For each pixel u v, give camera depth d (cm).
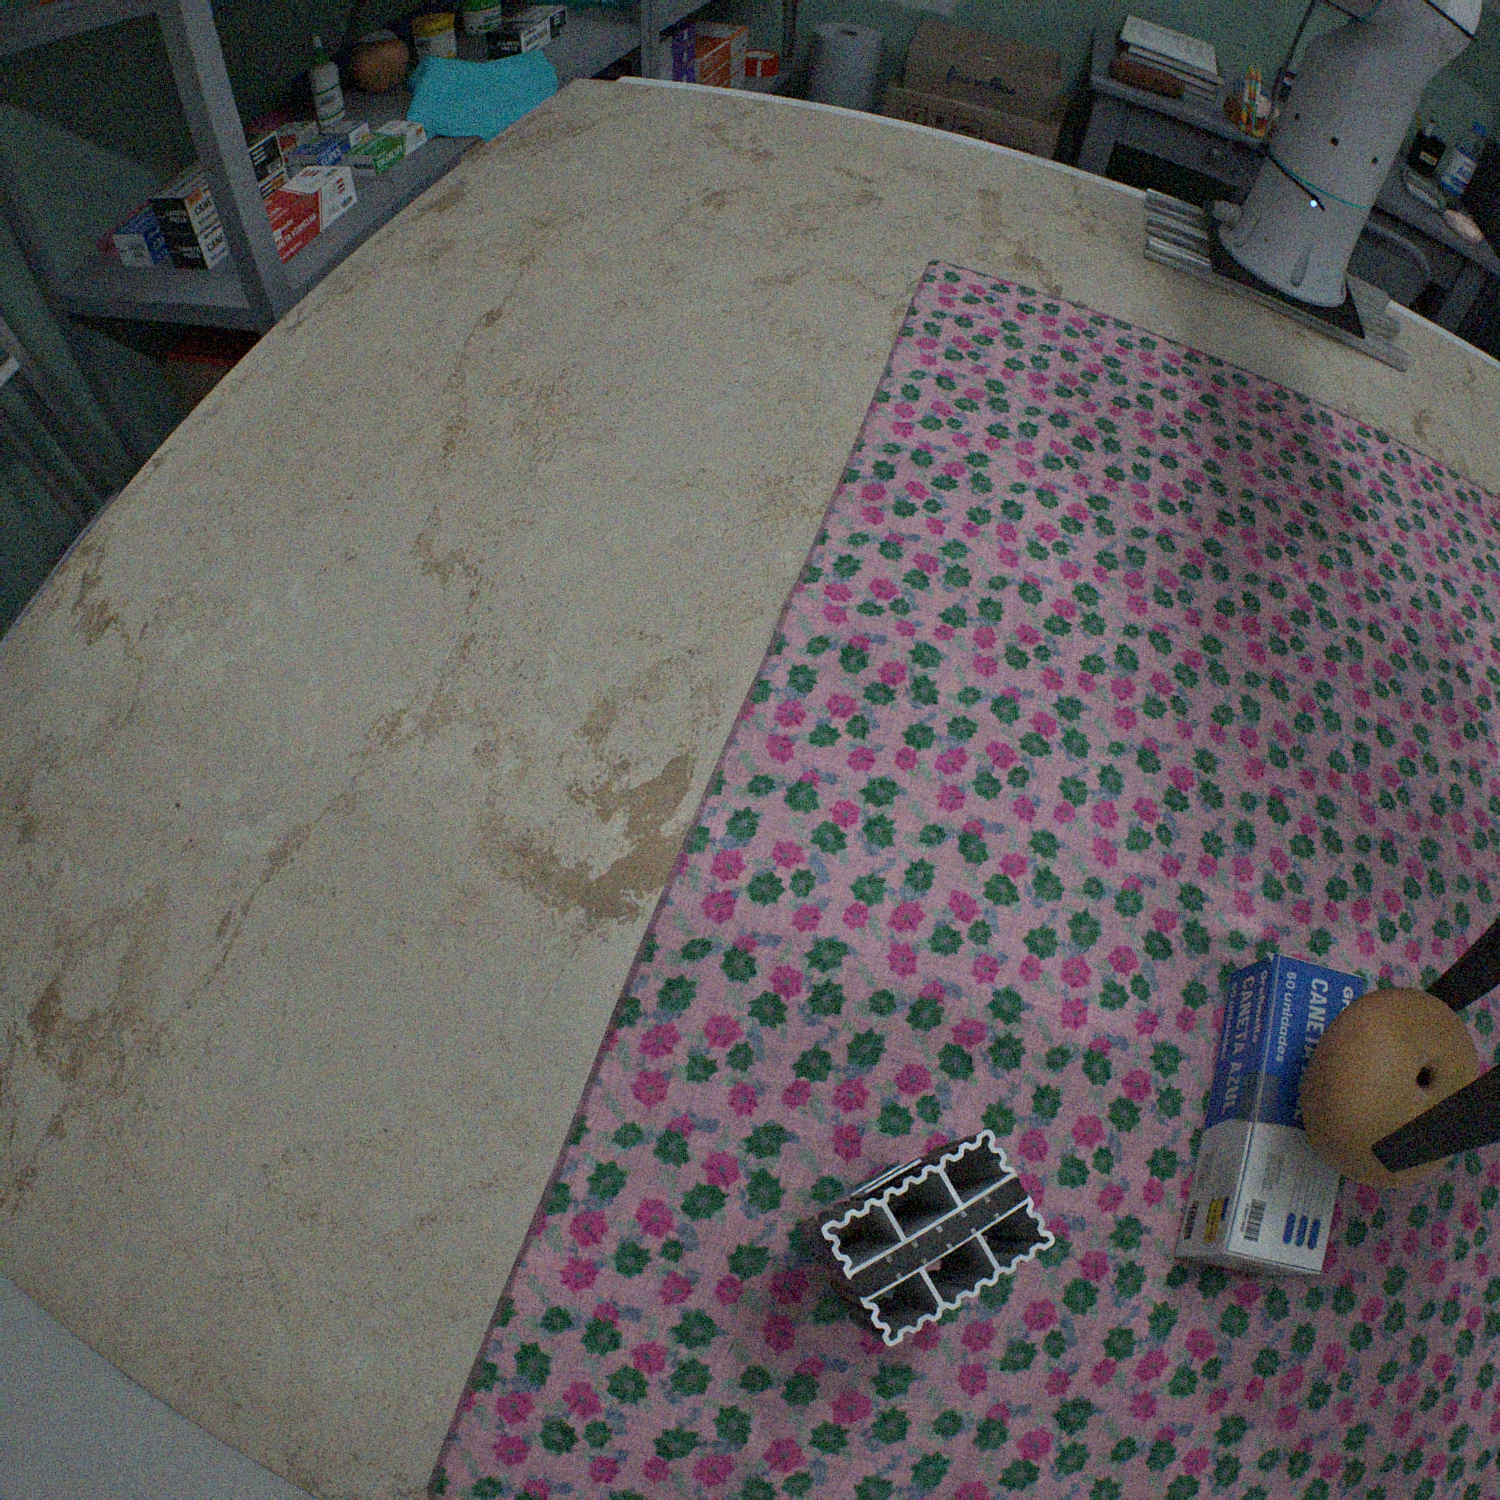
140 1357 32.0
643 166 82.2
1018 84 157.8
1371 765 50.9
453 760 48.7
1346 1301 35.1
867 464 60.6
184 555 55.4
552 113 89.8
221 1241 35.6
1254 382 69.8
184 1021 40.8
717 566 55.8
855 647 52.6
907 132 89.9
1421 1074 30.4
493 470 59.3
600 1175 38.8
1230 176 141.5
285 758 48.3
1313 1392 32.8
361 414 62.2
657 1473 32.0
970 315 70.5
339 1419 32.1
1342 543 60.6
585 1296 36.0
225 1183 37.0
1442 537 62.4
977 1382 34.4
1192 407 66.8
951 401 64.5
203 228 75.5
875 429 62.4
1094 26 159.0
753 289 70.8
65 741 48.1
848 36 171.4
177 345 95.3
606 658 52.2
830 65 174.9
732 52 166.6
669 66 142.4
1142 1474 31.5
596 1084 40.8
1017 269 75.2
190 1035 40.4
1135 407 66.0
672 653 52.5
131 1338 32.4
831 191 80.6
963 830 47.8
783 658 52.6
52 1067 38.6
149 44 74.6
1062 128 186.1
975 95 163.5
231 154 59.4
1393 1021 30.8
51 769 47.1
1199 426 65.6
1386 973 44.1
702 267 72.3
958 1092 41.2
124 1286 33.7
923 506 58.9
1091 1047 42.3
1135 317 73.0
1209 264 76.5
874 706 51.0
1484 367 79.4
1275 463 64.4
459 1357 34.2
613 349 66.1
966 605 55.0
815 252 74.3
